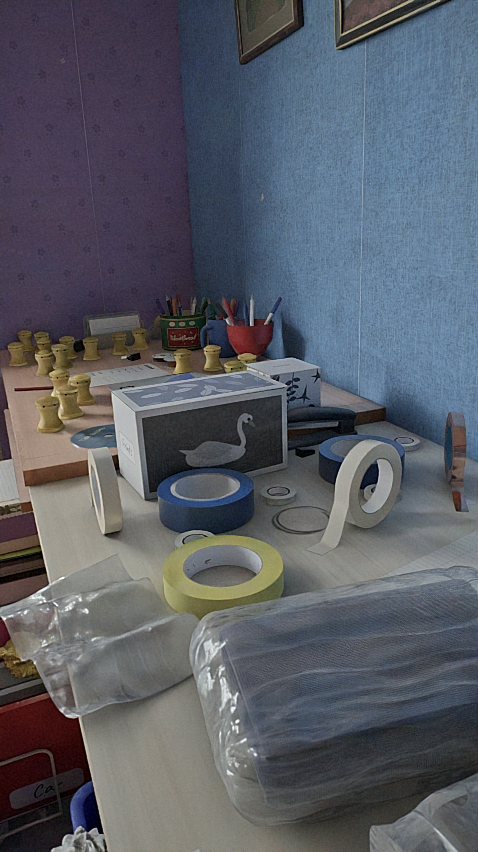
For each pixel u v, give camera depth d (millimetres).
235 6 1352
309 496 797
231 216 1614
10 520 1091
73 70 1684
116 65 1722
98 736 433
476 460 907
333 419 981
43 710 926
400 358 1038
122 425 834
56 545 701
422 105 896
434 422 982
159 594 598
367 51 992
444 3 826
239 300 1654
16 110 1659
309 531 707
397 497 767
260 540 692
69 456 907
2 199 1704
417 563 631
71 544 702
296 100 1220
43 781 982
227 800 381
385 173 999
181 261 1945
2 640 989
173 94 1800
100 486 670
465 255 863
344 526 715
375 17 938
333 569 628
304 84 1183
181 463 810
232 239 1632
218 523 705
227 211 1634
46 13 1624
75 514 776
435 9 844
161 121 1808
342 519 672
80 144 1742
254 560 623
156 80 1772
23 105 1662
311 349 1323
